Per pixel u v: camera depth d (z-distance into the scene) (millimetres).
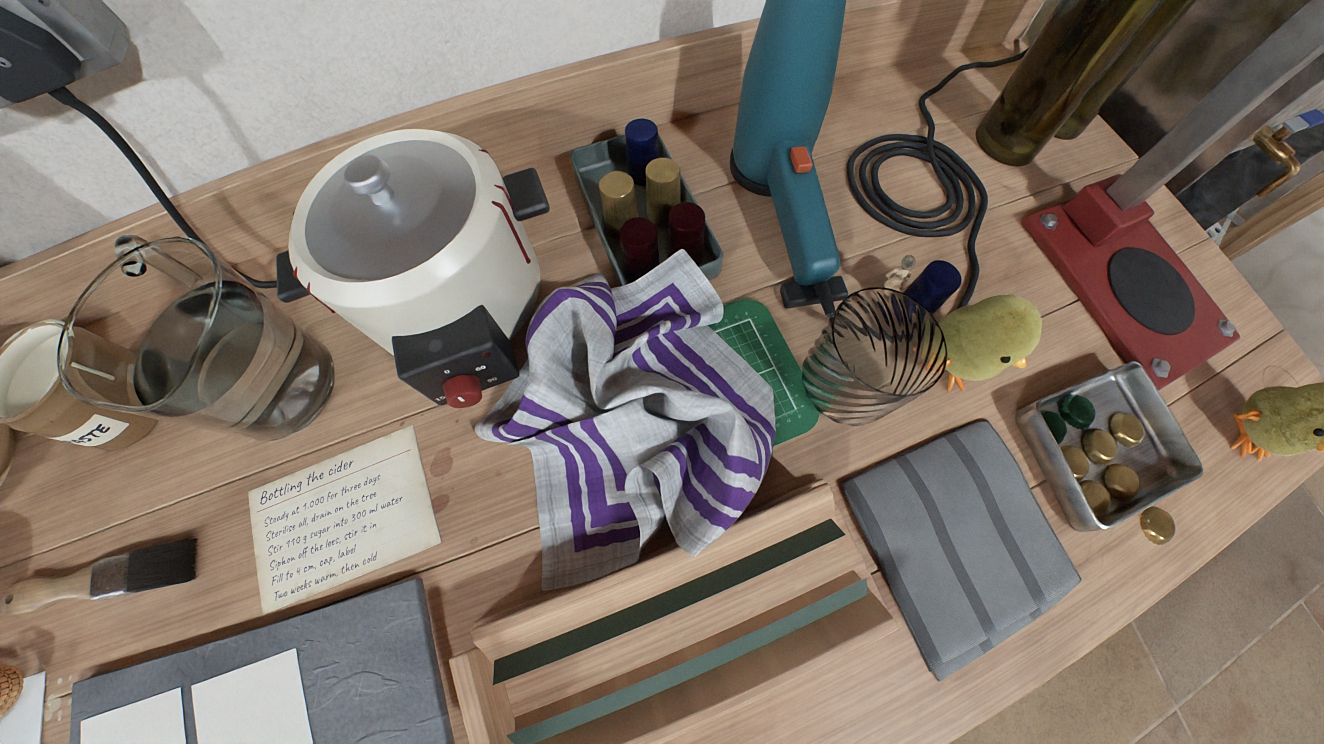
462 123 415
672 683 280
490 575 333
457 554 338
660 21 435
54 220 349
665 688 280
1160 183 362
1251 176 765
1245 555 1118
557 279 428
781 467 360
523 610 285
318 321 416
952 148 490
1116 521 310
